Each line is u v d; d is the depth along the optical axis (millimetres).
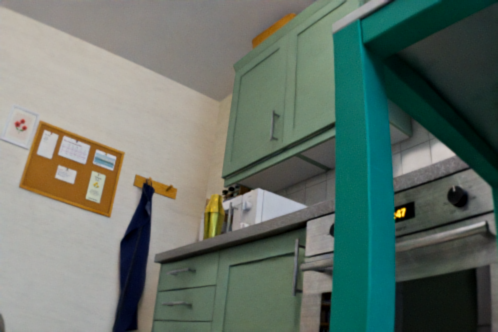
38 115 2465
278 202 1849
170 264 1880
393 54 443
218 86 3236
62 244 2361
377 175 343
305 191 2187
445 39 415
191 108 3244
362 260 311
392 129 1686
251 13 2497
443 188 839
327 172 2095
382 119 376
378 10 391
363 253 313
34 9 2524
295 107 1961
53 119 2544
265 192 1821
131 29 2704
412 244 794
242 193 2574
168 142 3031
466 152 559
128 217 2679
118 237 2596
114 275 2503
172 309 1730
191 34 2719
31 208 2304
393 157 1768
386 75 434
